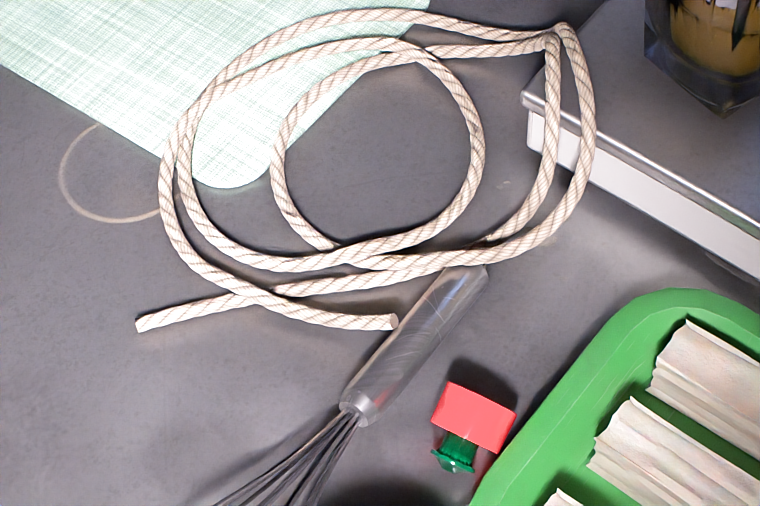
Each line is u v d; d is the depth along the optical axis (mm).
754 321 643
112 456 663
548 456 629
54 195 732
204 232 706
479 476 644
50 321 698
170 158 720
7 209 731
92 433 669
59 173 738
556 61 658
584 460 640
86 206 727
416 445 653
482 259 661
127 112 749
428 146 727
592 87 661
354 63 743
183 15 777
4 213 730
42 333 695
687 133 646
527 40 720
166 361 682
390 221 708
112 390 678
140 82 758
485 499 615
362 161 726
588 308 678
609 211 702
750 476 600
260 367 677
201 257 707
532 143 703
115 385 679
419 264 672
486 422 619
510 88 740
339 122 738
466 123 732
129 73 761
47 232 722
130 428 668
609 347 643
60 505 654
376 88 747
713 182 632
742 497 598
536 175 714
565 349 669
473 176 706
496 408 618
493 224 703
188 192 715
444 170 719
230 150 732
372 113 739
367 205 713
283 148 722
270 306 677
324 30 764
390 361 642
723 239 659
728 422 629
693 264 685
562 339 672
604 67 666
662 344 656
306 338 682
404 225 706
